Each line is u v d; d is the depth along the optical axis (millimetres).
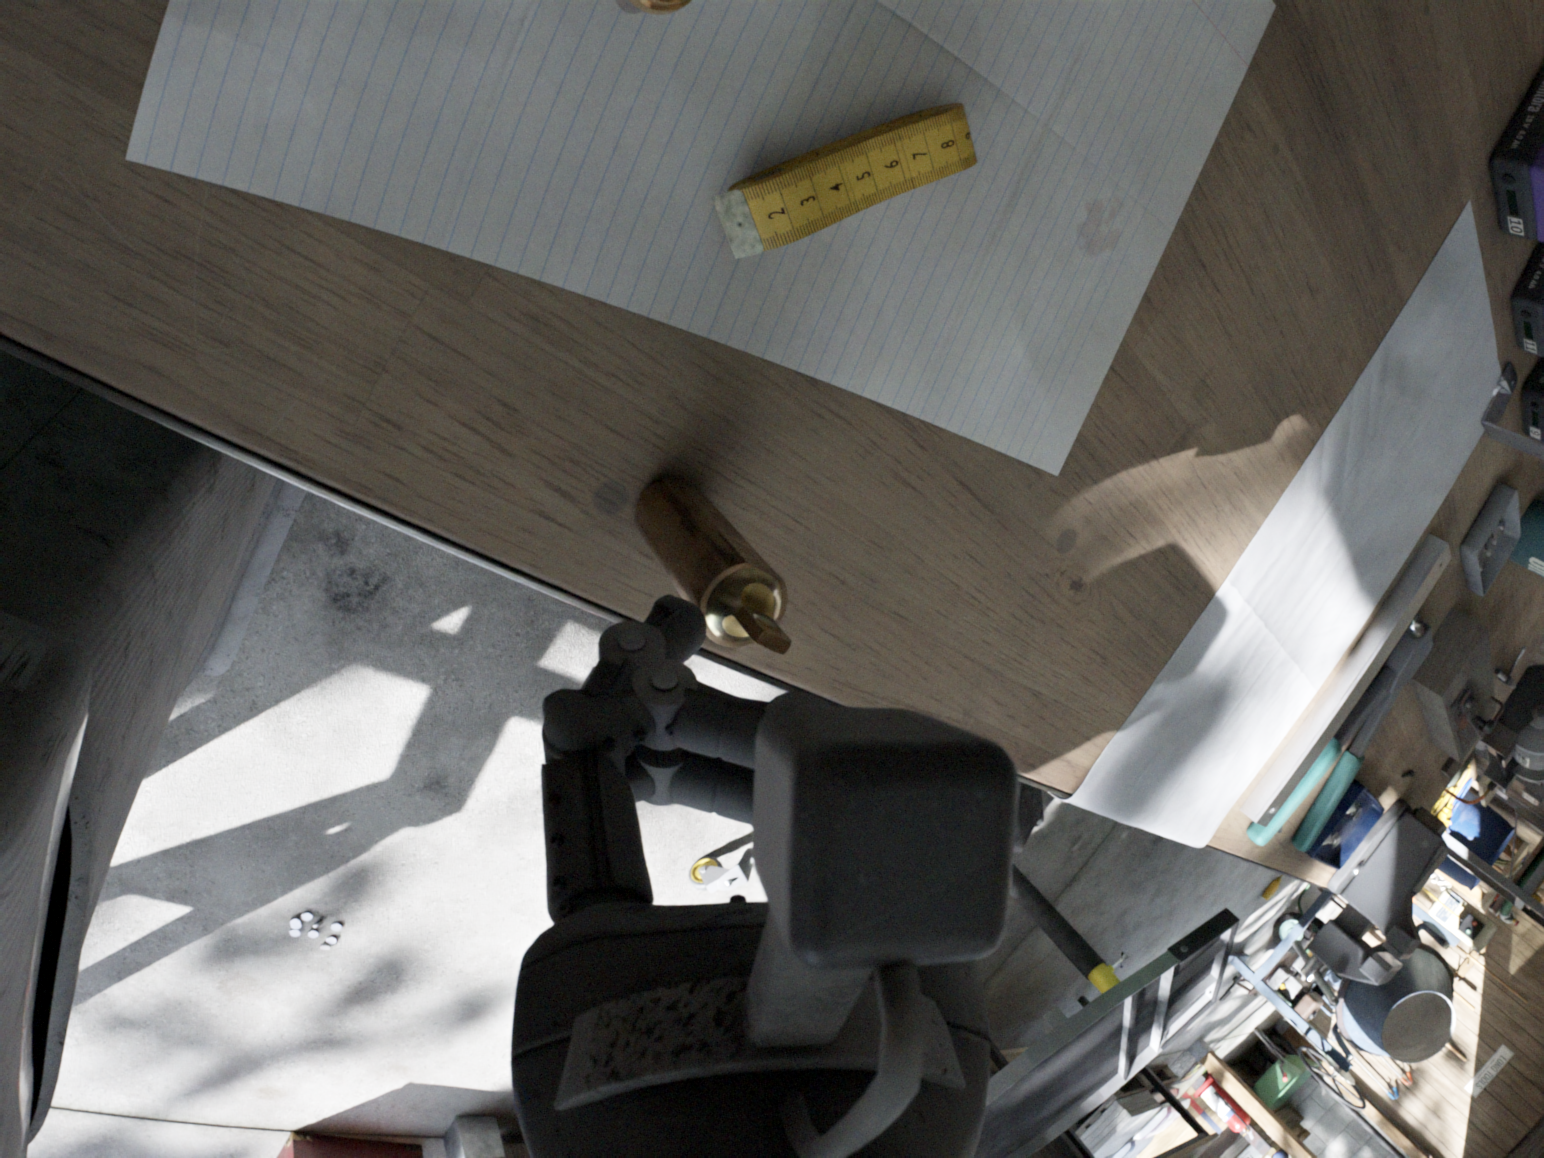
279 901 1108
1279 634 535
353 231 165
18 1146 227
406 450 200
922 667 357
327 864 1134
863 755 56
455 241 180
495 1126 1623
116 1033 1005
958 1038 115
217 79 128
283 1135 1318
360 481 196
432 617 1066
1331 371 422
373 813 1146
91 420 341
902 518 310
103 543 301
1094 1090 1544
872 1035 98
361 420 189
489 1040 1523
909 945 57
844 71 210
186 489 379
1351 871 1000
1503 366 563
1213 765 580
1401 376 469
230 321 157
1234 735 575
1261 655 535
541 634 1180
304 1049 1260
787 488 276
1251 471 423
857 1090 96
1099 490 363
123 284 137
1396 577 620
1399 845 997
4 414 287
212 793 970
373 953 1261
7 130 105
